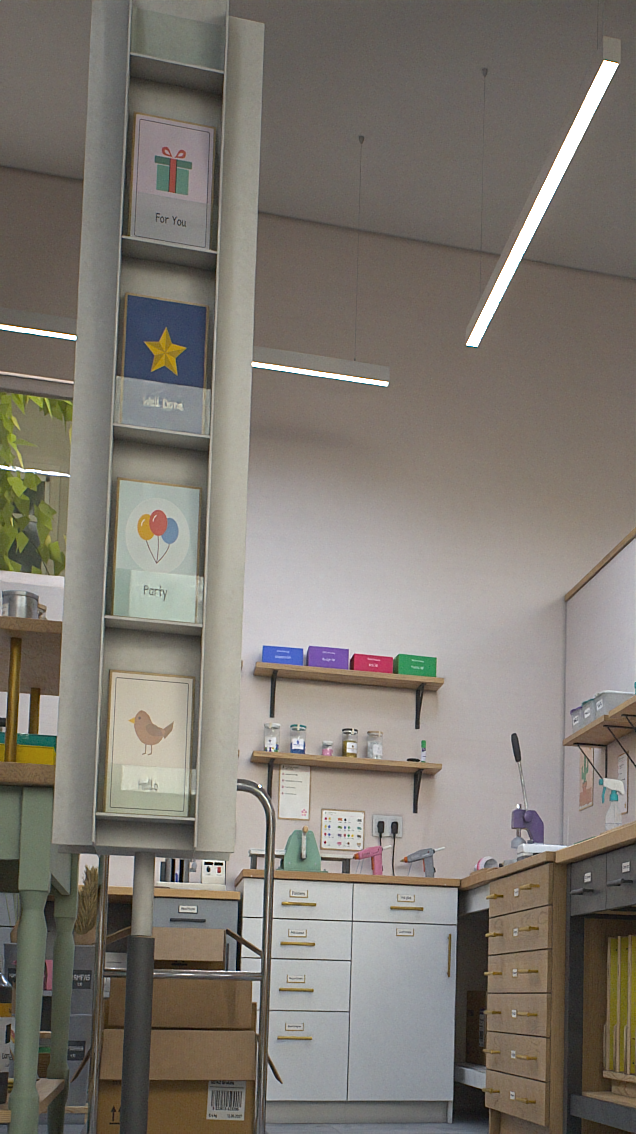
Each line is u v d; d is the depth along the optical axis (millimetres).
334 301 7763
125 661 1994
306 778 7507
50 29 6256
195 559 2011
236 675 2037
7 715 3144
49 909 7063
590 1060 5353
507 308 8058
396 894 6912
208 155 2068
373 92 6643
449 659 7794
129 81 2043
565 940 5361
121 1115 1999
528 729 7896
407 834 7648
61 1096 4123
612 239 7877
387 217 7704
